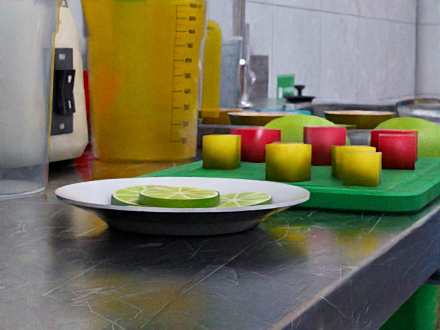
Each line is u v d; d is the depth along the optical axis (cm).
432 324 243.5
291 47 267.2
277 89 258.1
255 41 242.4
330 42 299.9
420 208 69.9
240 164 84.9
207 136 81.2
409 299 241.9
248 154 86.8
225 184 69.4
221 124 122.0
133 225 59.6
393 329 244.0
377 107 213.3
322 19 291.7
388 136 82.1
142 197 63.2
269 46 251.6
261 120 111.5
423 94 412.4
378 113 116.9
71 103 90.4
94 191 66.5
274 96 256.4
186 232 59.3
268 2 249.7
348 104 215.7
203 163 81.5
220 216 57.8
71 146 92.6
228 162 80.8
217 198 63.5
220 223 59.1
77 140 93.4
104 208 57.8
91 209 59.1
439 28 408.5
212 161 81.2
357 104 215.2
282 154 73.7
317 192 70.1
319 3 288.4
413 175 78.6
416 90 413.2
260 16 244.9
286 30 262.9
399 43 383.6
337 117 116.1
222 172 79.2
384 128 94.2
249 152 86.7
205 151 81.3
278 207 58.8
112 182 68.6
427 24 409.9
